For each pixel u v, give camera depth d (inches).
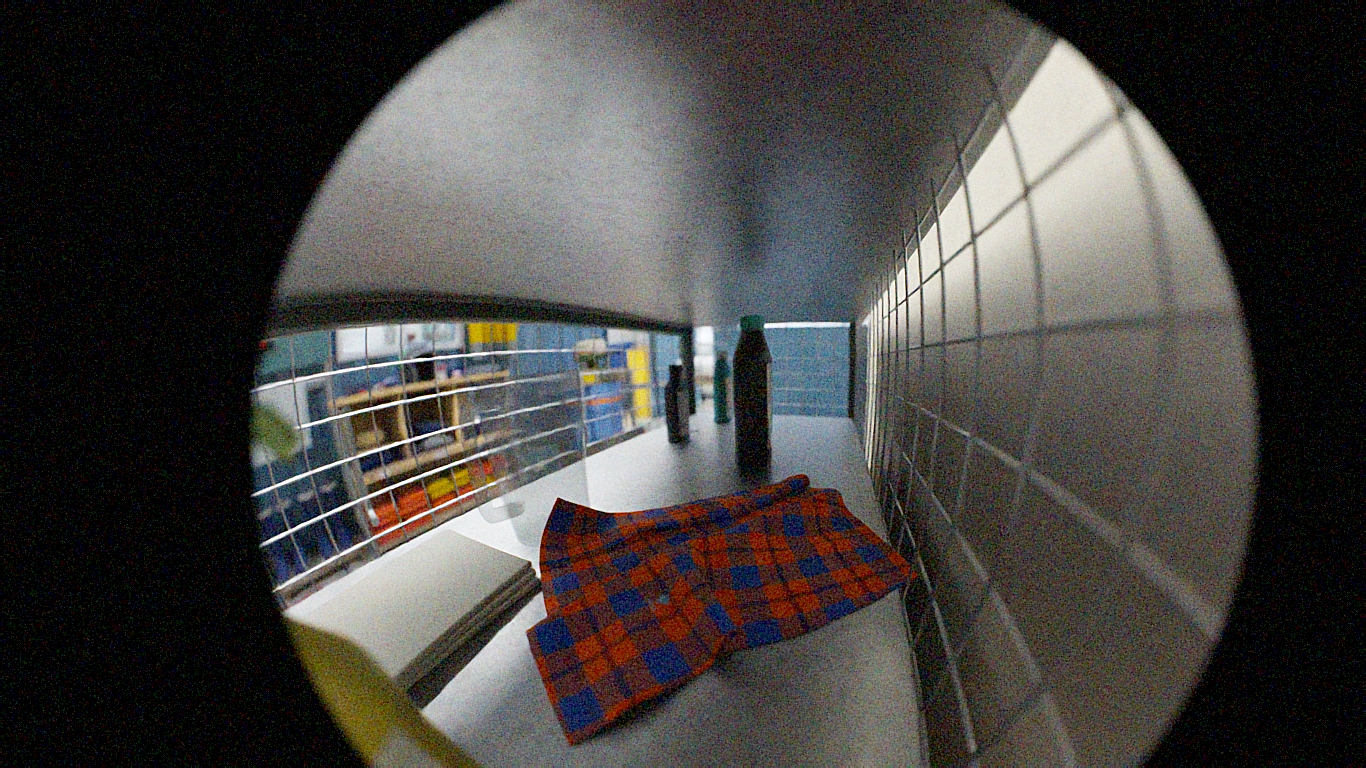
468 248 6.55
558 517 10.08
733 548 9.96
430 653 3.82
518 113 2.42
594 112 3.11
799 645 6.55
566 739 3.49
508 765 2.53
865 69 2.40
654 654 5.75
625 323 26.36
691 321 33.41
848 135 4.28
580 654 5.60
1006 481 7.13
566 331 106.23
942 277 5.93
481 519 11.49
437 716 2.69
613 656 5.54
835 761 3.57
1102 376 3.37
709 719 4.57
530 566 8.14
